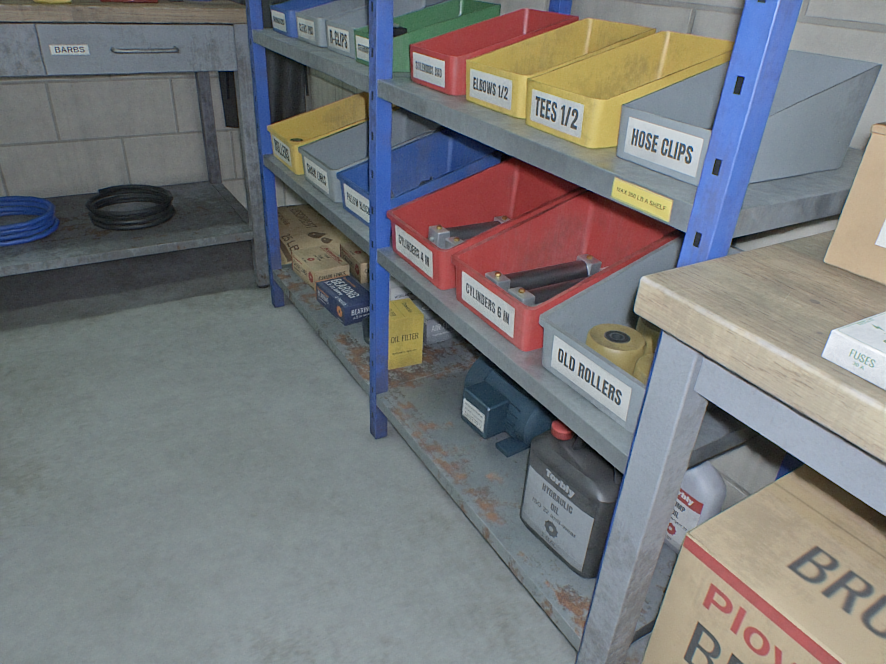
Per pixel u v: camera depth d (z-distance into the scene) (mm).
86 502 1417
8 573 1250
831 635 659
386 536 1383
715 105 885
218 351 1965
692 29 1145
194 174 2647
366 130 1808
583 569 1130
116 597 1219
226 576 1273
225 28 1881
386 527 1405
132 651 1129
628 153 804
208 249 2604
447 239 1330
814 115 753
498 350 1064
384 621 1208
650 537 735
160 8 1767
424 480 1537
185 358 1922
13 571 1255
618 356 977
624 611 795
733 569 724
